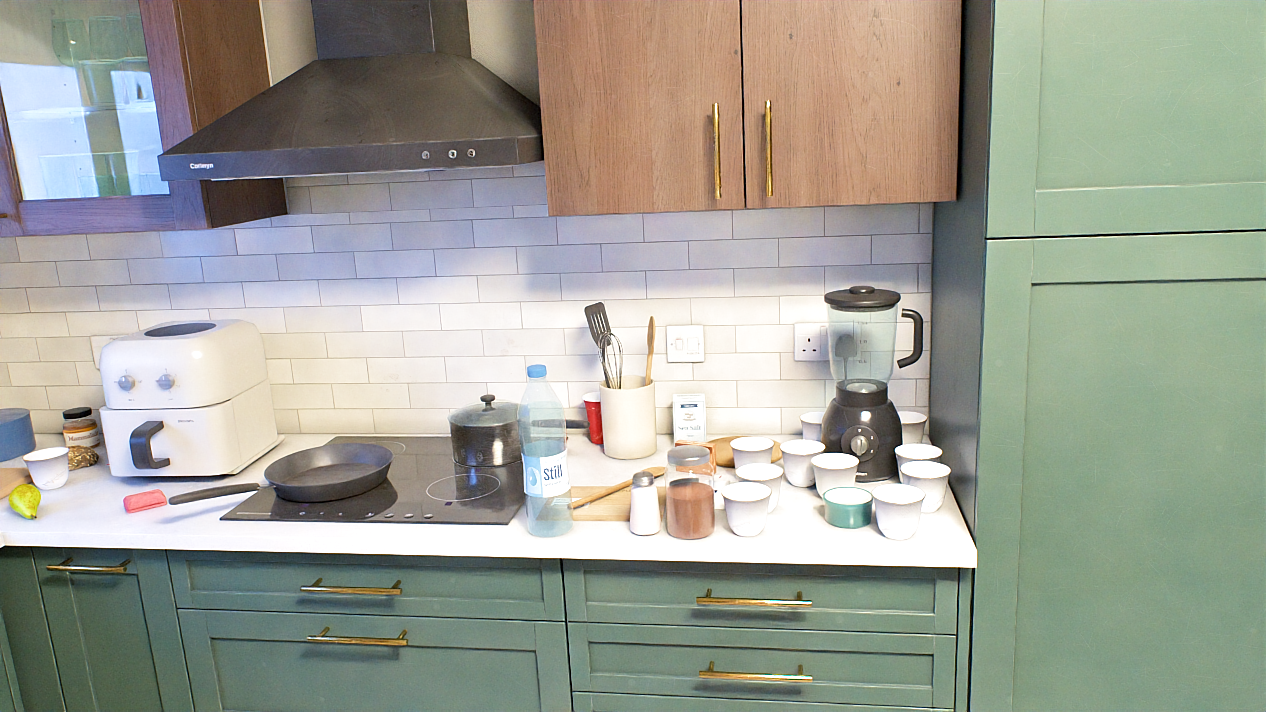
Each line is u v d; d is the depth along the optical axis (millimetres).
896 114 1721
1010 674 1688
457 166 1727
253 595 1897
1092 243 1495
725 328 2204
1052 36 1441
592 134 1814
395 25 1928
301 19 2195
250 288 2368
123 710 2028
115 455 2101
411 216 2258
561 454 1716
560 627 1806
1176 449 1558
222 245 2352
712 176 1798
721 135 1778
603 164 1825
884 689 1733
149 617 1950
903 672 1727
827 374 2193
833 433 1928
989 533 1632
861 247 2113
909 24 1682
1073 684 1682
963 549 1611
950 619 1681
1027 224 1504
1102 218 1484
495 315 2284
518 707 1873
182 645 1956
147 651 1981
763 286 2168
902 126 1724
